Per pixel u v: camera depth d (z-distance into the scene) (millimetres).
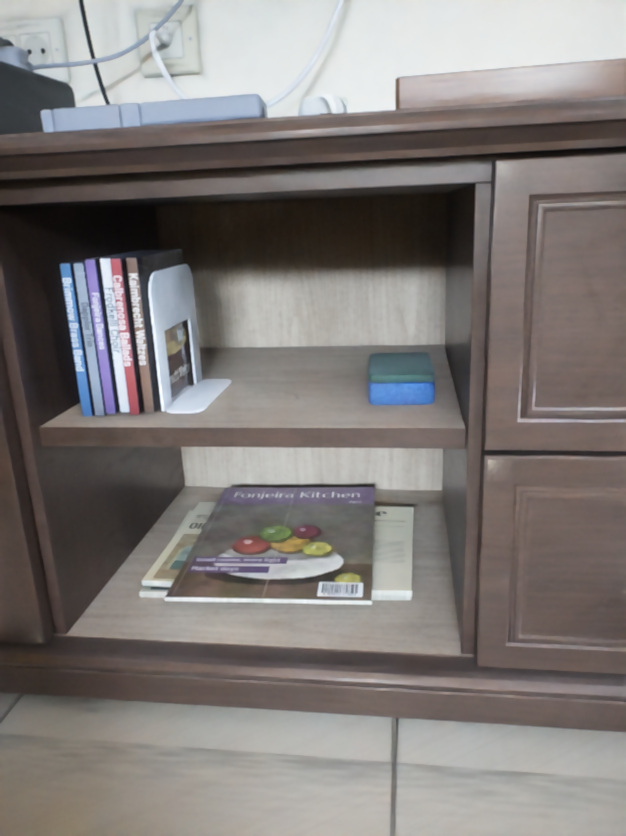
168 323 646
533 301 482
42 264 615
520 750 622
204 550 766
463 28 803
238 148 467
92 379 621
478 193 486
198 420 606
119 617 684
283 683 606
